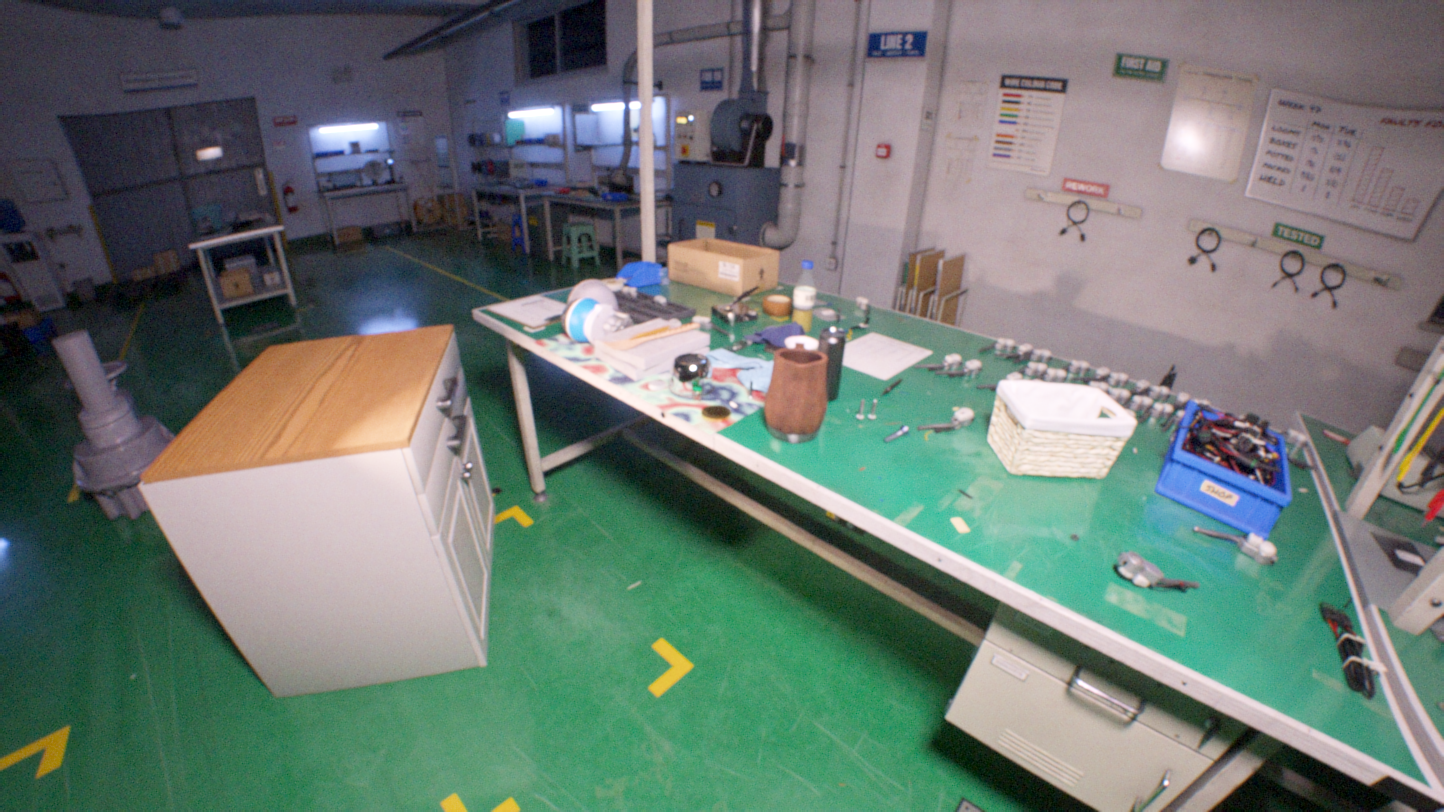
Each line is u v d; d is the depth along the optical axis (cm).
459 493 144.7
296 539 104.3
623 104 459.3
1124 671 69.0
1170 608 67.5
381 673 129.7
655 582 174.0
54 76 411.9
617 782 115.3
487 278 522.0
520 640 149.9
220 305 382.1
